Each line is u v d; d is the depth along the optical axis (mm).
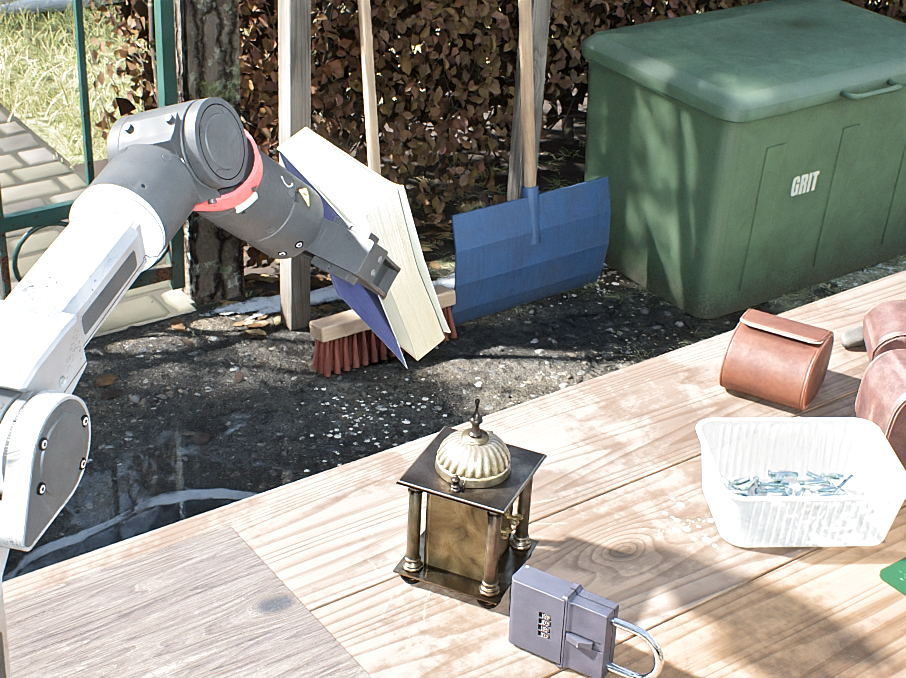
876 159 3484
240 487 2736
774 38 3428
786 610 1307
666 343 3293
